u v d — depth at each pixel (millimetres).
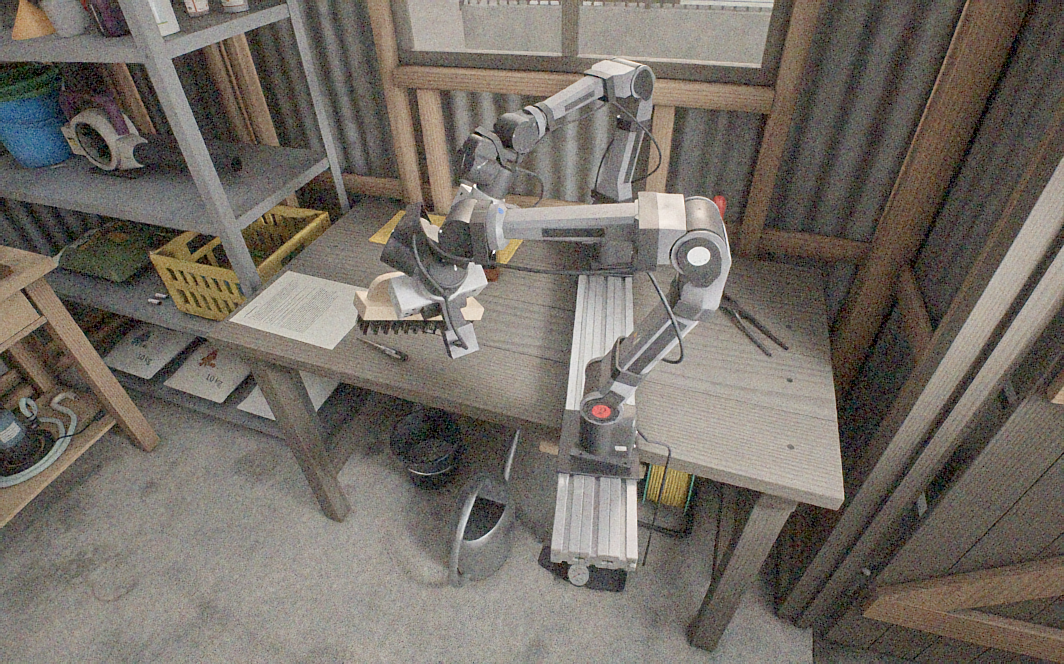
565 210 633
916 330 1067
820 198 1276
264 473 1875
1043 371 738
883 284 1253
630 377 727
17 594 1563
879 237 1220
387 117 1551
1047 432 790
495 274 1301
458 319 759
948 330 809
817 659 1342
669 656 1373
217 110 1772
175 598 1546
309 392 1890
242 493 1816
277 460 1915
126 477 1884
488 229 635
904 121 1106
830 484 848
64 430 1829
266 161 1557
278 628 1473
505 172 942
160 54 1030
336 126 1649
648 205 607
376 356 1134
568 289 1276
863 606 1206
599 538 761
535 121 931
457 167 921
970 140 1044
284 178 1459
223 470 1892
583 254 1303
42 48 1116
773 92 1095
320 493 1621
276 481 1847
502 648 1411
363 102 1549
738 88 1122
